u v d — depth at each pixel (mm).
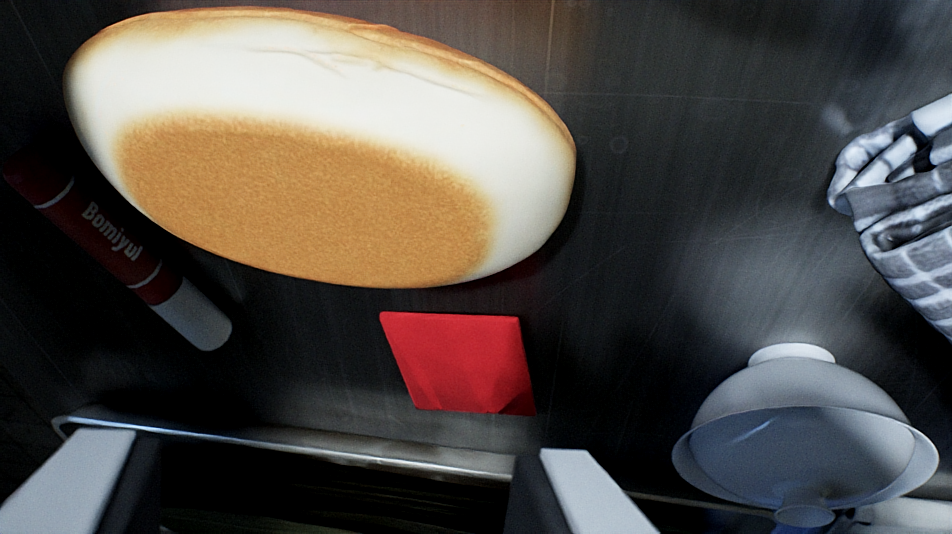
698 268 329
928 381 373
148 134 224
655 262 330
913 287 226
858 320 343
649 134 276
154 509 61
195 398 489
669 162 285
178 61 217
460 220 234
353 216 239
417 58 224
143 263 352
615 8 239
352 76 216
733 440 333
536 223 247
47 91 297
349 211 238
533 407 389
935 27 230
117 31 229
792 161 277
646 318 362
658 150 281
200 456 541
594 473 65
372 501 525
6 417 2797
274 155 223
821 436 318
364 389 452
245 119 215
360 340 410
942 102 227
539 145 227
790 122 264
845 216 295
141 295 364
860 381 329
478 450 496
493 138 221
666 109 266
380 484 528
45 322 438
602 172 293
